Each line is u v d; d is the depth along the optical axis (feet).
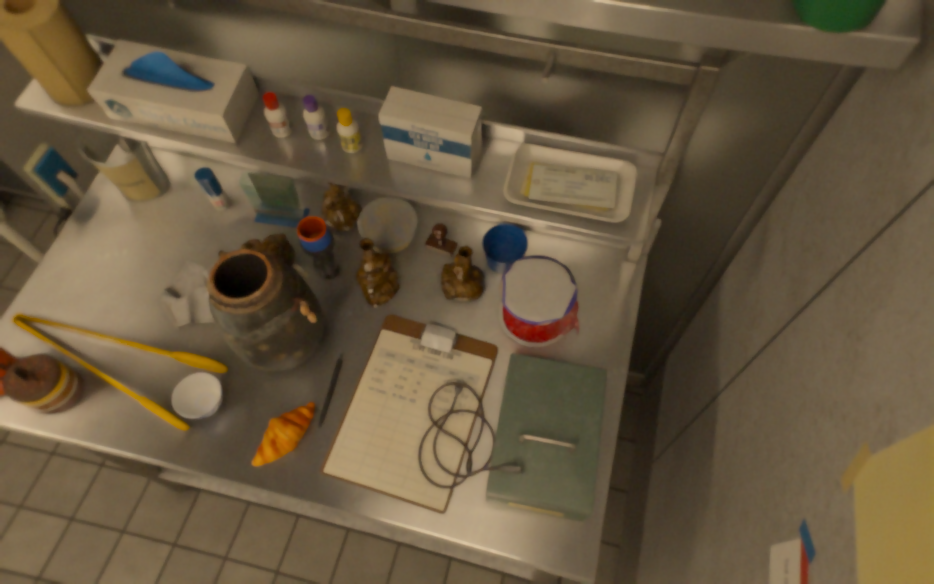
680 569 4.131
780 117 3.503
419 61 3.797
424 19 3.130
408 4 3.479
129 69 3.714
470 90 3.886
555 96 3.754
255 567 6.366
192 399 3.976
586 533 3.627
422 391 3.984
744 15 2.535
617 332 4.151
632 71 3.053
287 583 6.297
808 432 2.700
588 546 3.598
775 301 3.457
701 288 5.075
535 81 3.697
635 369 6.708
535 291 3.909
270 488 3.769
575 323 4.068
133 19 4.168
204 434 3.916
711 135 3.718
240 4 3.807
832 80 3.252
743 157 3.804
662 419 5.681
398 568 6.326
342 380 4.045
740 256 4.363
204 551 6.442
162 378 4.077
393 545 6.416
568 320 4.042
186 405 3.940
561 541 3.611
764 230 3.966
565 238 4.467
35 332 4.152
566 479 3.440
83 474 6.799
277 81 3.818
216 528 6.530
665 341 6.003
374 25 3.219
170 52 3.757
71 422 3.970
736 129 3.639
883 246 2.452
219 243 4.500
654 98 3.590
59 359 4.148
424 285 4.327
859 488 2.224
